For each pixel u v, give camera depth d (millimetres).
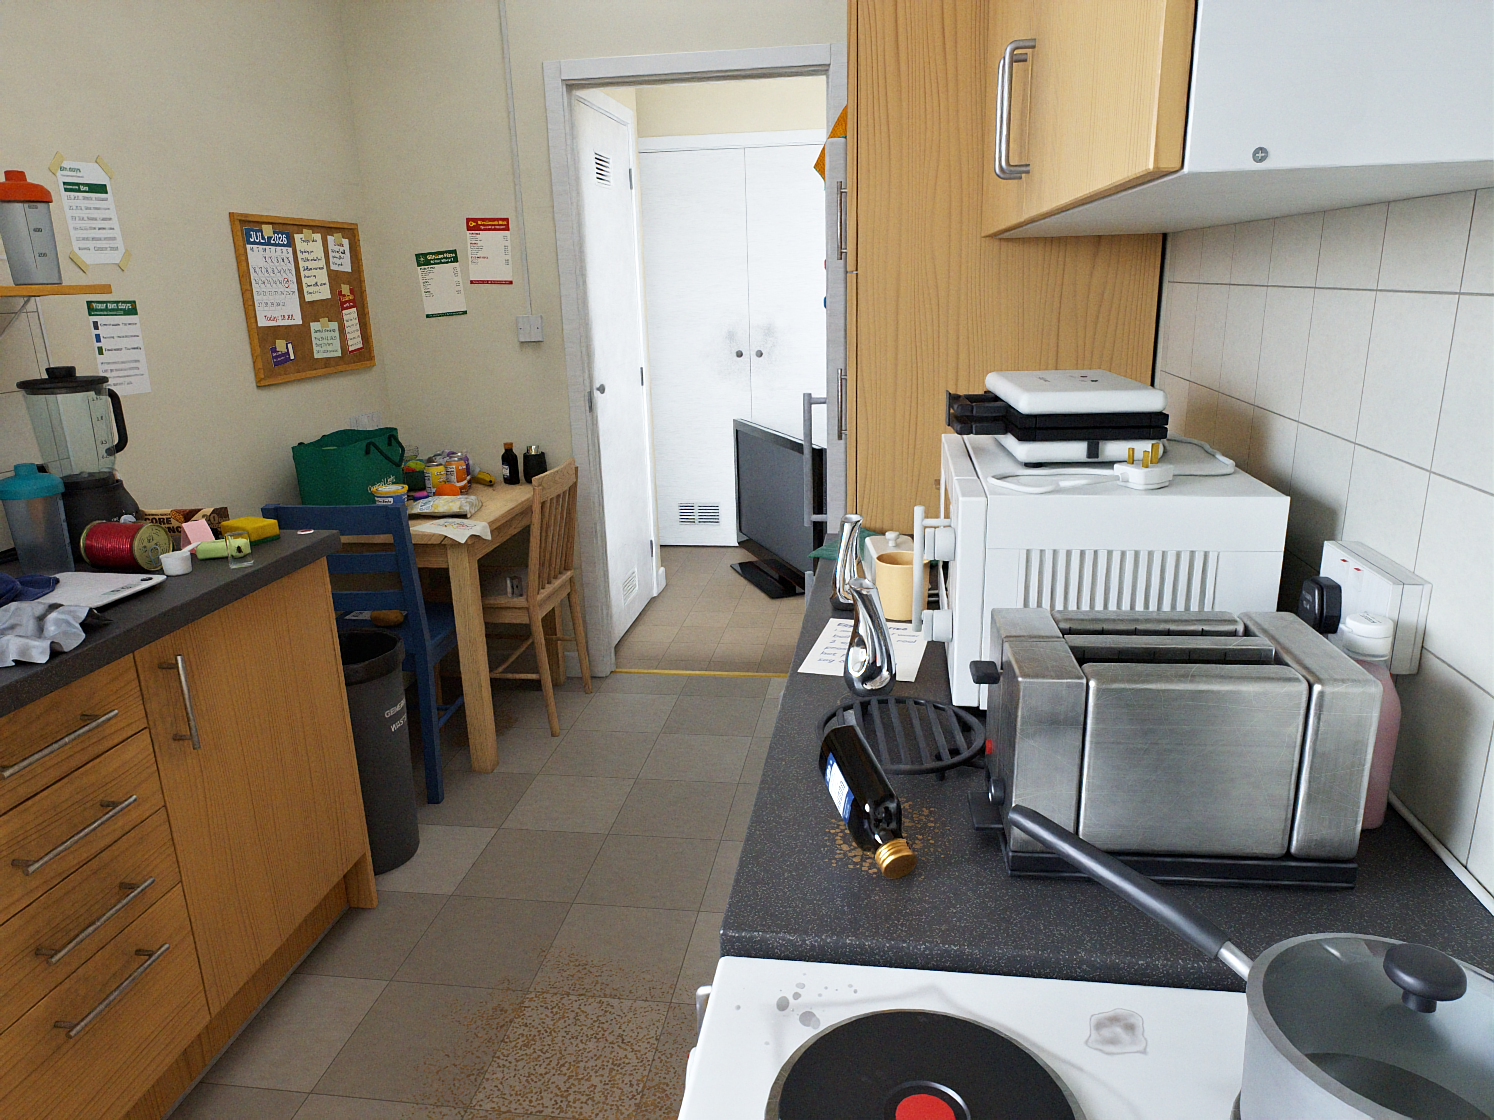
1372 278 990
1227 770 772
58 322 2100
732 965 752
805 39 2972
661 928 2226
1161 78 573
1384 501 960
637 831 2619
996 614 910
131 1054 1583
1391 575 896
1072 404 1149
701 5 2987
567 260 3240
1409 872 822
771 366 5042
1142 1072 641
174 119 2429
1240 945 740
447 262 3311
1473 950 727
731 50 2997
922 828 907
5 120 1970
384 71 3171
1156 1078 636
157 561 1828
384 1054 1884
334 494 2771
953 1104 612
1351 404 1032
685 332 5056
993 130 1555
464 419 3456
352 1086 1811
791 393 5066
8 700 1309
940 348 1842
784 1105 613
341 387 3176
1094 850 680
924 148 1752
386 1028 1950
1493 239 790
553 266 3266
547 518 3399
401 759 2450
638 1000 2006
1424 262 893
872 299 1835
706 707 3361
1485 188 801
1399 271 937
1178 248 1674
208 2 2543
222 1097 1794
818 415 5077
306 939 2168
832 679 1245
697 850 2524
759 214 4847
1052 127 959
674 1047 1880
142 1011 1605
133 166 2301
